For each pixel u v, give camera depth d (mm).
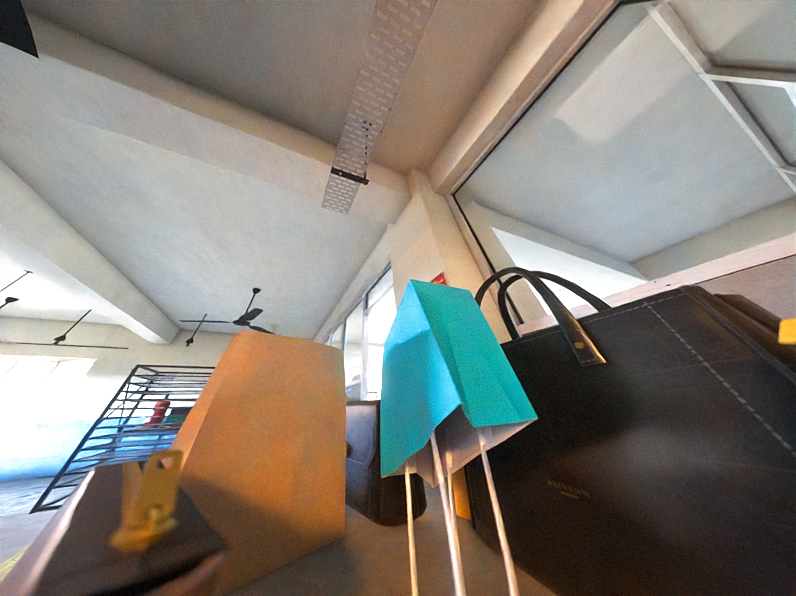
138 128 1123
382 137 1539
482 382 197
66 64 912
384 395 332
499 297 356
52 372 3919
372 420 338
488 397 181
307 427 282
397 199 1554
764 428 104
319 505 245
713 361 123
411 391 244
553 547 164
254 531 201
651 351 147
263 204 2012
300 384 301
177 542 57
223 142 1193
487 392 186
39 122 1404
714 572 104
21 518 314
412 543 167
